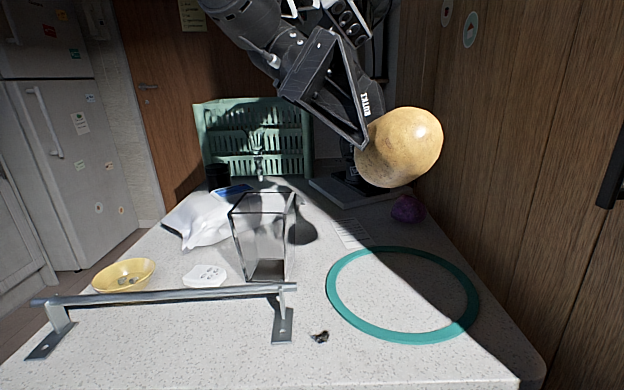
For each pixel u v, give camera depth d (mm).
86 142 1790
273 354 340
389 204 715
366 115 359
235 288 371
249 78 1935
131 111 2004
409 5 858
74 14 1733
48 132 1544
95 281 444
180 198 2257
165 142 2095
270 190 637
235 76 1931
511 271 423
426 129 246
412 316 385
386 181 290
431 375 310
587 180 296
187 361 335
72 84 1703
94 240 1828
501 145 437
